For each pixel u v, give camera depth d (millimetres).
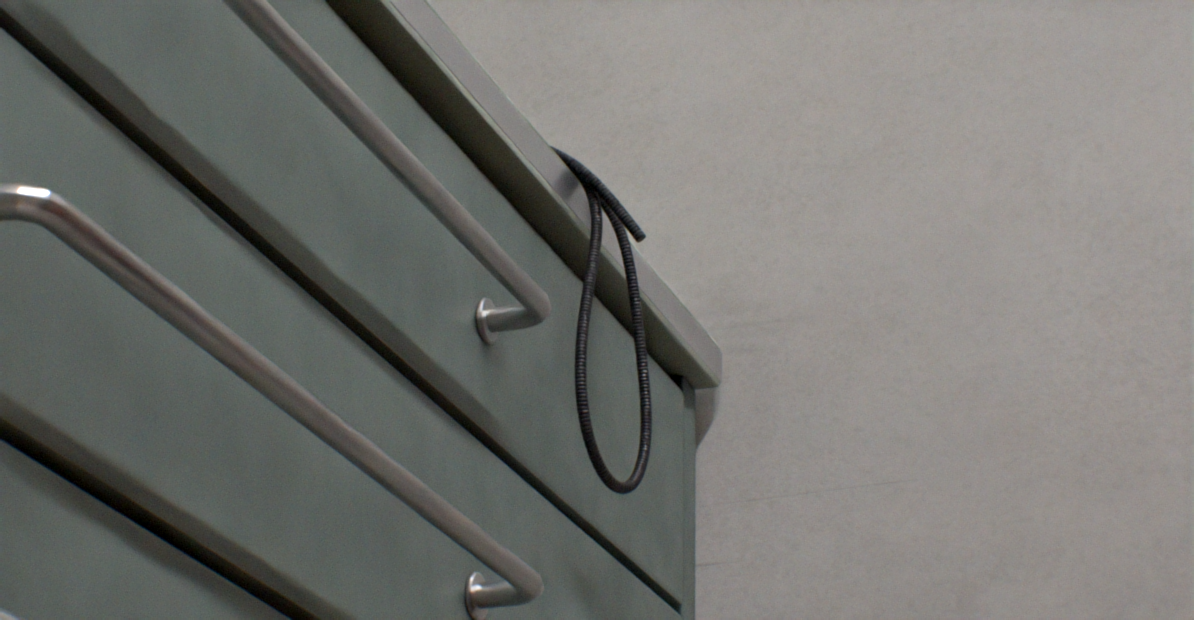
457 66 1188
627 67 1654
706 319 1558
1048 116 1526
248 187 997
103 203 891
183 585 908
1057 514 1425
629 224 1301
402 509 1093
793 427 1507
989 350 1480
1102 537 1410
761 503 1495
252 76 1014
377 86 1129
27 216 789
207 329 873
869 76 1584
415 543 1101
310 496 1012
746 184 1586
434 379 1145
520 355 1248
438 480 1134
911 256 1523
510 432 1222
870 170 1557
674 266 1582
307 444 1016
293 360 1014
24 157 846
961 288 1502
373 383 1083
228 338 885
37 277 844
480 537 1073
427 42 1157
